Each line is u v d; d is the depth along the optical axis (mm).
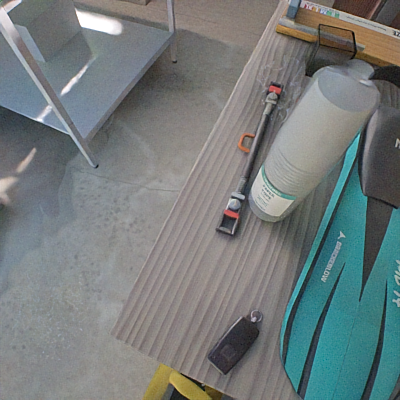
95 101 1214
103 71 1300
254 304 344
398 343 308
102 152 1364
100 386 940
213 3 1954
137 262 1137
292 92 499
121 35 1426
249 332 318
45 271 1114
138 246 1166
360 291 331
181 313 339
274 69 525
